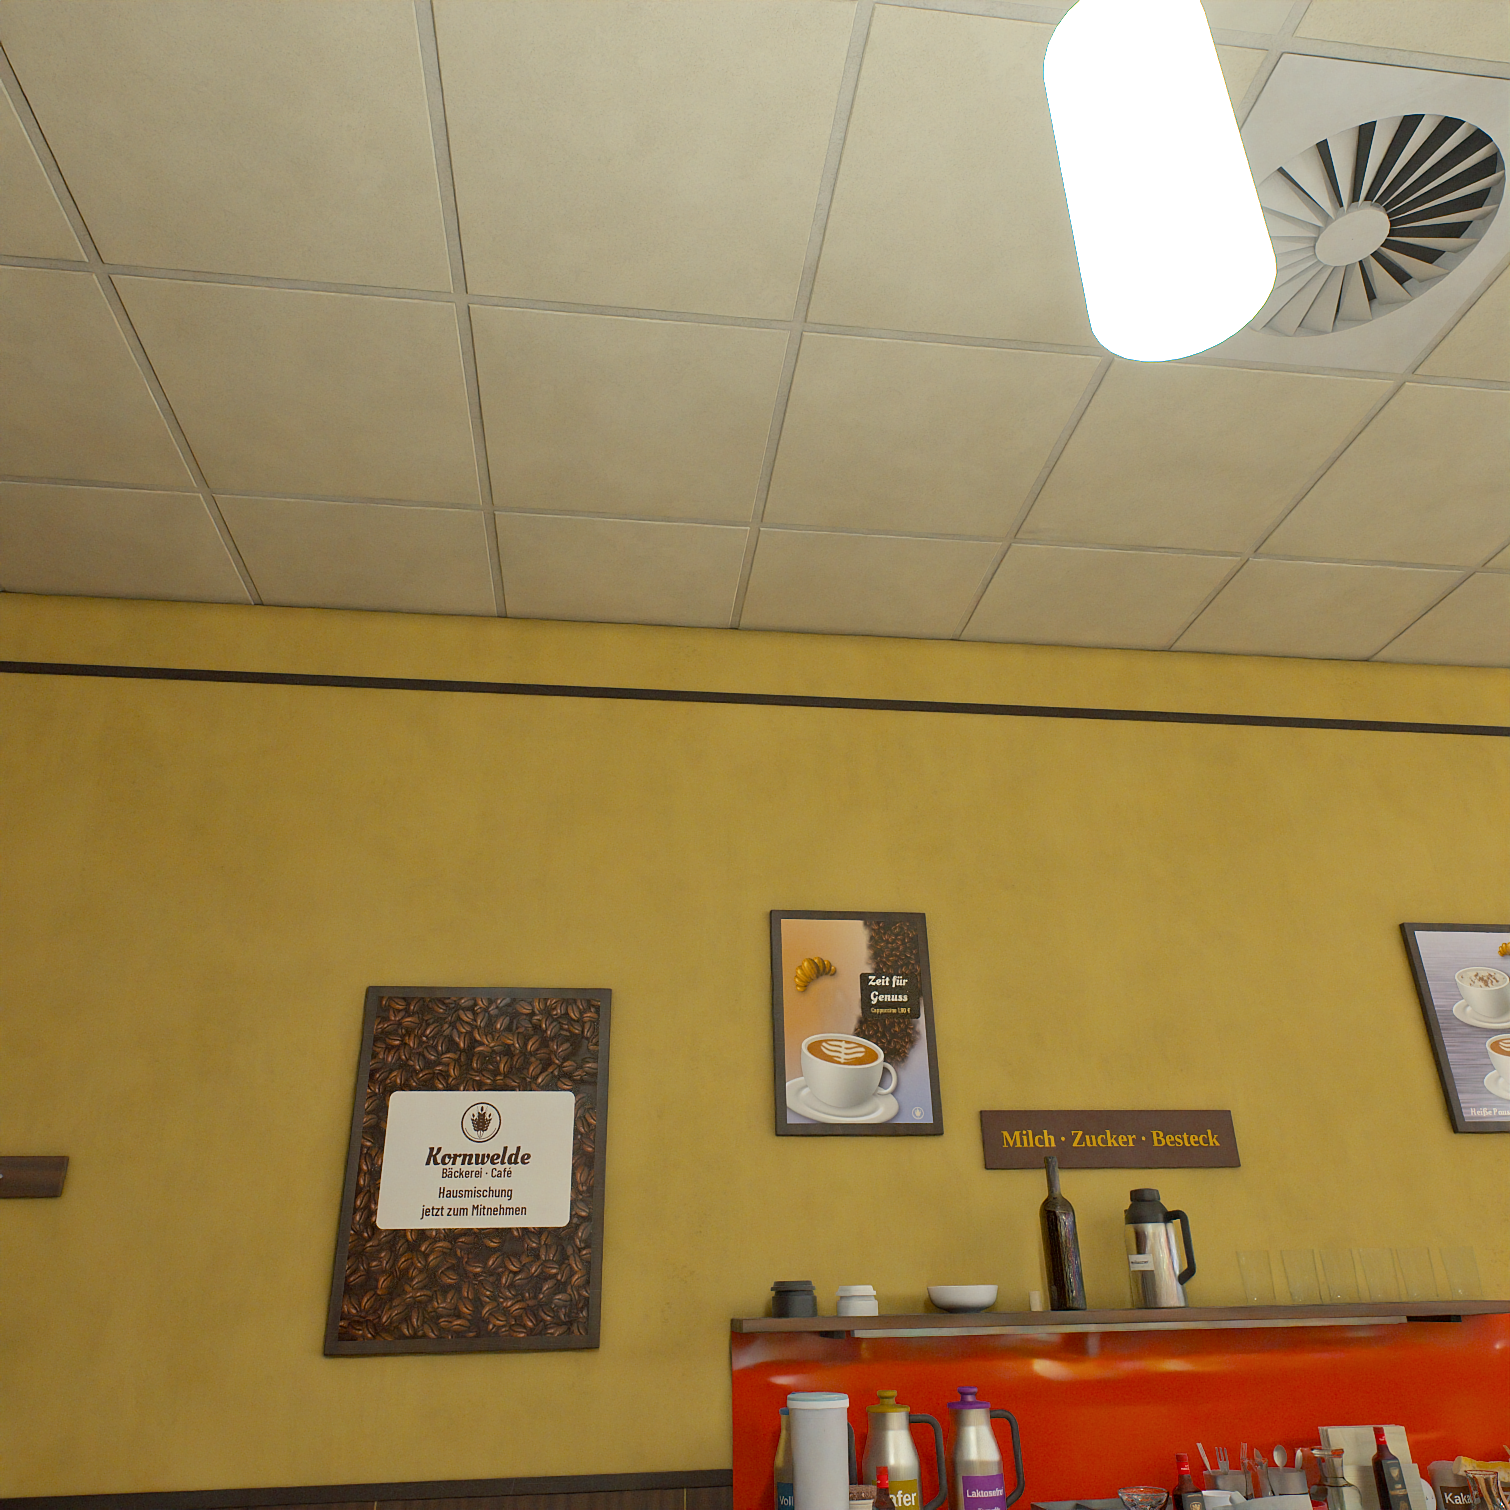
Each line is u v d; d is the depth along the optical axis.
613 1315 2.442
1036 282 2.117
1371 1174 2.778
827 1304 2.504
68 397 2.334
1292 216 2.023
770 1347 2.445
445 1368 2.362
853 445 2.513
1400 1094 2.873
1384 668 3.424
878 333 2.228
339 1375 2.333
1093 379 2.352
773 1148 2.626
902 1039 2.748
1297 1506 2.141
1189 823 3.119
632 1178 2.561
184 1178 2.447
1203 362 2.315
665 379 2.321
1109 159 0.801
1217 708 3.288
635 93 1.771
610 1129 2.598
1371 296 2.228
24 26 1.660
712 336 2.220
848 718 3.120
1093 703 3.241
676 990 2.750
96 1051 2.529
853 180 1.916
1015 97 1.789
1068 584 3.023
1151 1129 2.742
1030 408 2.419
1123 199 0.780
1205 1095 2.808
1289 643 3.323
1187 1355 2.544
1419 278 2.158
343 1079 2.570
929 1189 2.632
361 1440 2.291
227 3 1.637
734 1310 2.476
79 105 1.770
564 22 1.671
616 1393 2.382
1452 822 3.228
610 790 2.943
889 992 2.792
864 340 2.237
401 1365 2.354
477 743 2.951
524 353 2.250
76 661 2.905
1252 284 0.790
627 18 1.667
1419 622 3.232
